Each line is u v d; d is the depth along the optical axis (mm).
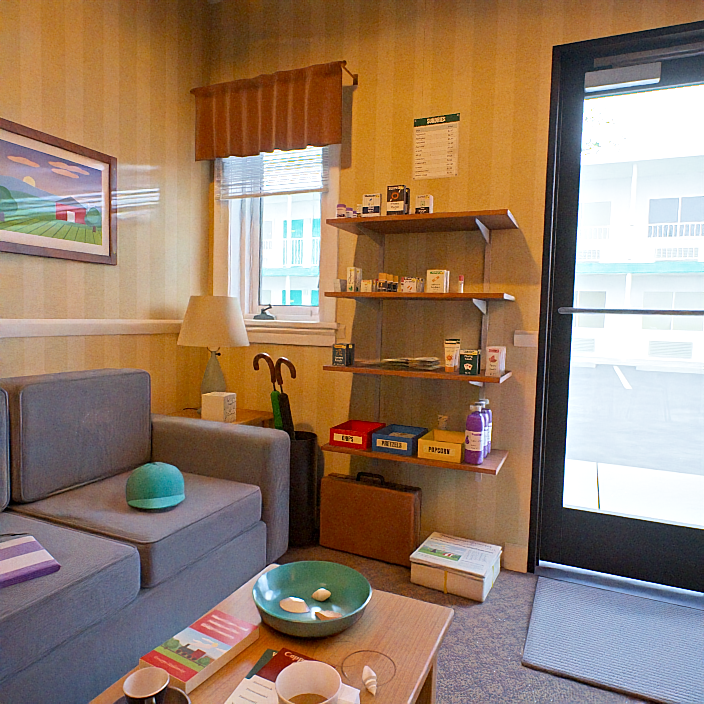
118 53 2189
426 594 1984
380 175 2361
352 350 2198
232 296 2740
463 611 1876
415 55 2270
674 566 2058
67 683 1175
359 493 2254
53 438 1682
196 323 2405
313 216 2416
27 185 1852
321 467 2553
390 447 2080
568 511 2206
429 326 2302
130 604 1347
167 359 2532
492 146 2158
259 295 2821
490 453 2121
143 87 2317
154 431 2097
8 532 1422
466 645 1681
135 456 1996
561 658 1618
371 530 2237
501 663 1597
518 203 2128
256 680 872
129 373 1956
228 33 2652
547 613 1865
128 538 1418
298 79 2322
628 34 1943
